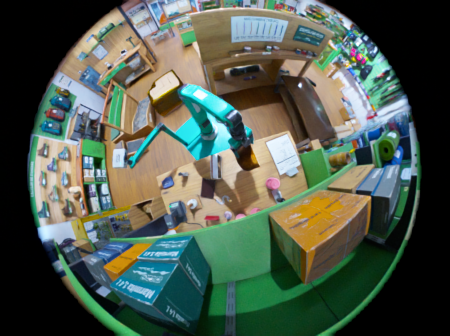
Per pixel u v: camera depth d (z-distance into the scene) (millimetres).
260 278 275
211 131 924
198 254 273
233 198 807
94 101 1511
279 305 139
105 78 1132
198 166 832
